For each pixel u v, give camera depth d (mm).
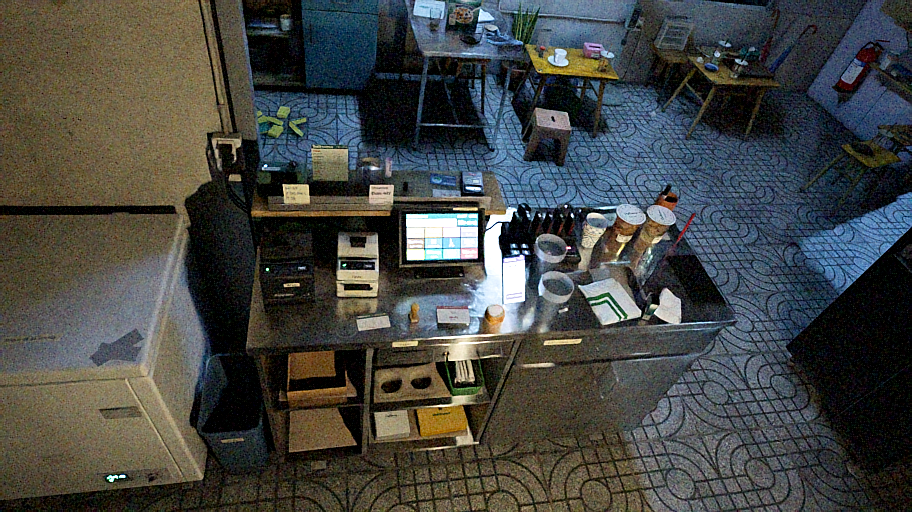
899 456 2153
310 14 3502
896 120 4411
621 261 1788
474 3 3235
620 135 4166
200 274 1951
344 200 1538
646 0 4297
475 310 1561
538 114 3658
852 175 4258
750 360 2765
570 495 2141
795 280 3259
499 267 1698
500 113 3537
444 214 1569
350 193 1610
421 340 1469
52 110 1491
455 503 2056
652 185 3750
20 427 1477
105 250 1595
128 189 1725
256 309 1454
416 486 2080
